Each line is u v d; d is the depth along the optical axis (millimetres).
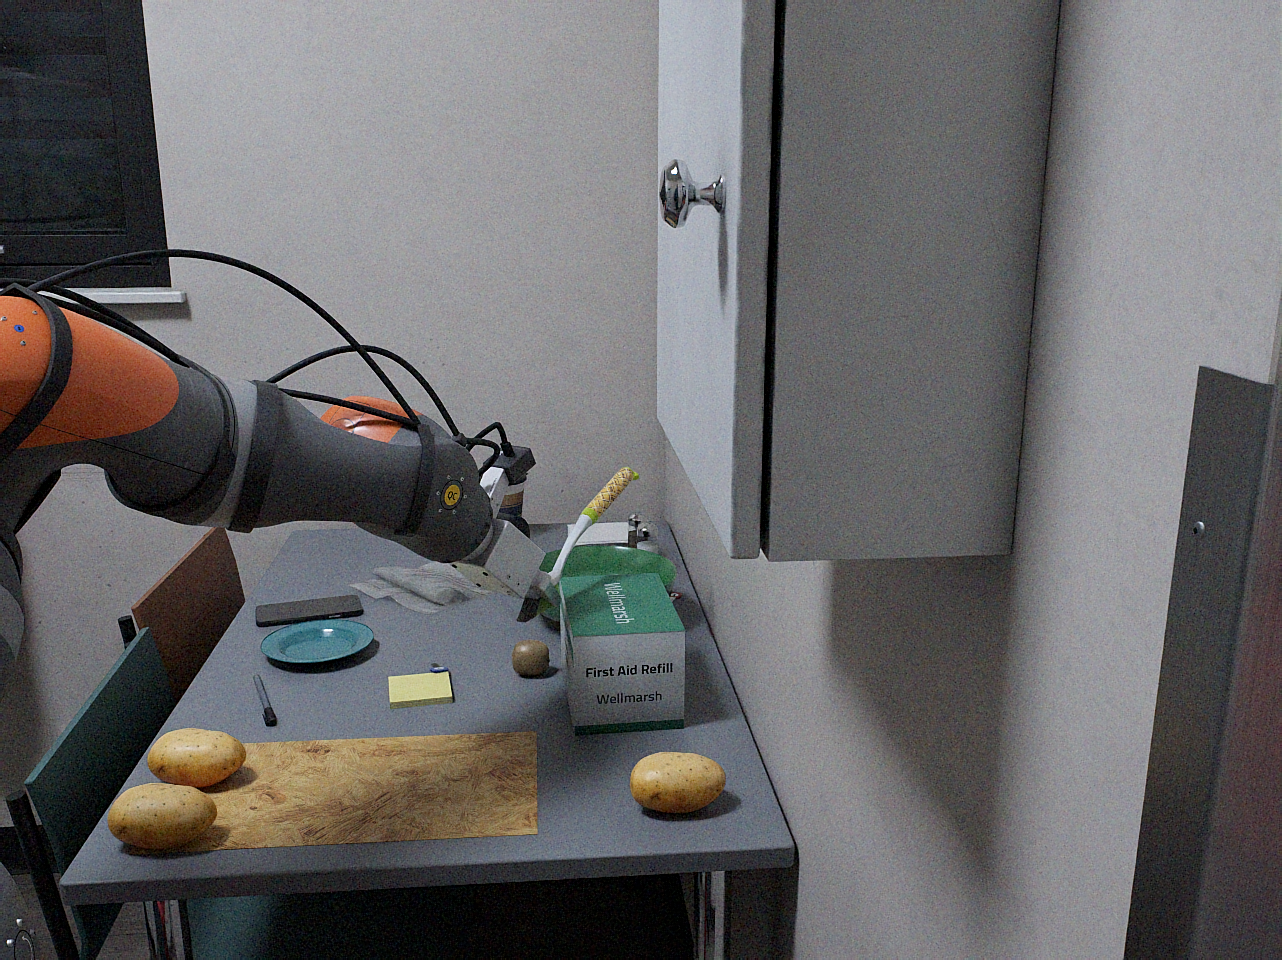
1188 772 440
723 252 589
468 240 2102
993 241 560
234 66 1991
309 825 1155
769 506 587
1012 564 604
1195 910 441
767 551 595
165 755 1203
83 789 1241
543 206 2098
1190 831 440
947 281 563
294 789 1223
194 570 1828
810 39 528
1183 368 440
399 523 1094
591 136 2074
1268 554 404
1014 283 566
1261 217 391
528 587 1311
